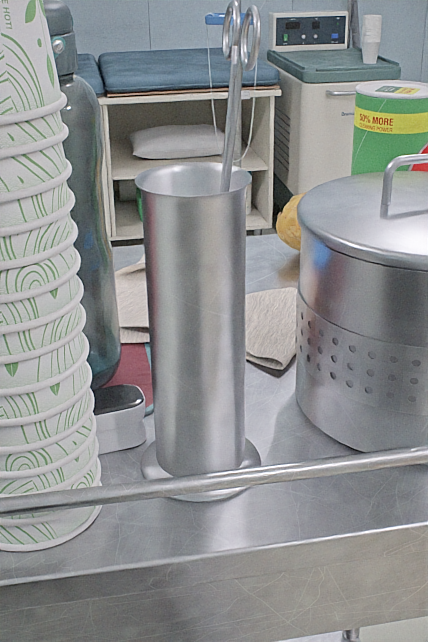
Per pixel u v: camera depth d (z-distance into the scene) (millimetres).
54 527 416
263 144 2976
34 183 339
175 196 374
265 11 3250
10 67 315
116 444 491
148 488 393
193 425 436
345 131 2809
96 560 408
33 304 360
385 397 458
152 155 2988
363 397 466
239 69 380
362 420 474
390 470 472
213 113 3361
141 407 490
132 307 663
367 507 442
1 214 336
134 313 650
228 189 407
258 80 2745
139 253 790
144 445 499
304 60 2928
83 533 427
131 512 442
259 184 3106
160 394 438
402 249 419
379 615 527
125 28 3182
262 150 3001
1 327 355
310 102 2746
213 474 400
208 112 3356
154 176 416
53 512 410
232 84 395
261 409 534
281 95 3022
